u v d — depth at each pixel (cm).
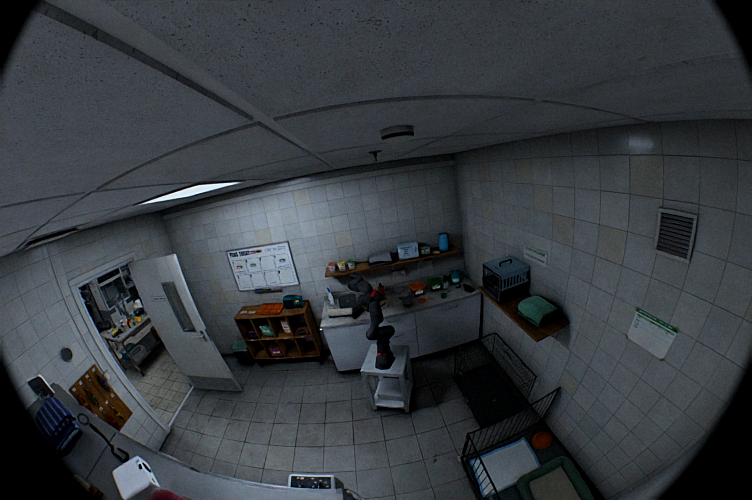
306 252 273.7
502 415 146.1
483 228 235.5
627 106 34.2
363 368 178.8
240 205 254.5
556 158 118.7
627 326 67.0
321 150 86.8
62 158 10.9
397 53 20.6
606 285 86.6
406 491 91.8
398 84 30.2
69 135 9.0
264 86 22.3
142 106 14.6
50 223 29.4
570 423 88.6
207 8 7.9
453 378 215.1
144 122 17.8
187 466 30.1
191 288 262.0
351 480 106.4
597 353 85.3
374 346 207.9
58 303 55.3
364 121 51.2
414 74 26.9
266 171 121.9
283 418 177.2
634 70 15.5
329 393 217.6
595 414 69.1
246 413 176.8
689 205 34.8
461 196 277.2
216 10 8.4
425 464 116.6
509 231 188.1
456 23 15.0
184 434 120.0
